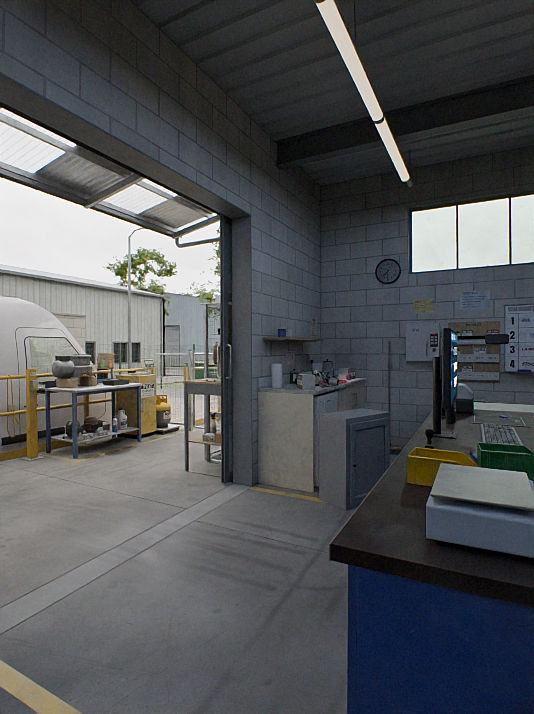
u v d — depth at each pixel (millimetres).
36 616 1880
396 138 3591
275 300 4145
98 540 2659
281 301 4269
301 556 2453
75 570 2289
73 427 4675
